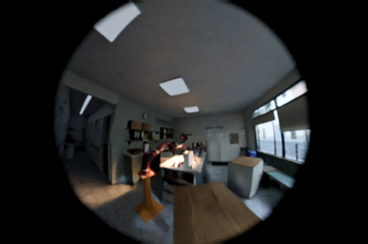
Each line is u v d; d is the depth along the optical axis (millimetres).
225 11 369
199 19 486
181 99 2442
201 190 540
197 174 1099
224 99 2326
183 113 4000
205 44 770
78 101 1881
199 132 4243
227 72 1220
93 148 2386
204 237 167
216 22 491
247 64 949
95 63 809
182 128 4683
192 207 363
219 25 515
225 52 839
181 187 597
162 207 1028
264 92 1616
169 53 923
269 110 1628
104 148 2175
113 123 1719
